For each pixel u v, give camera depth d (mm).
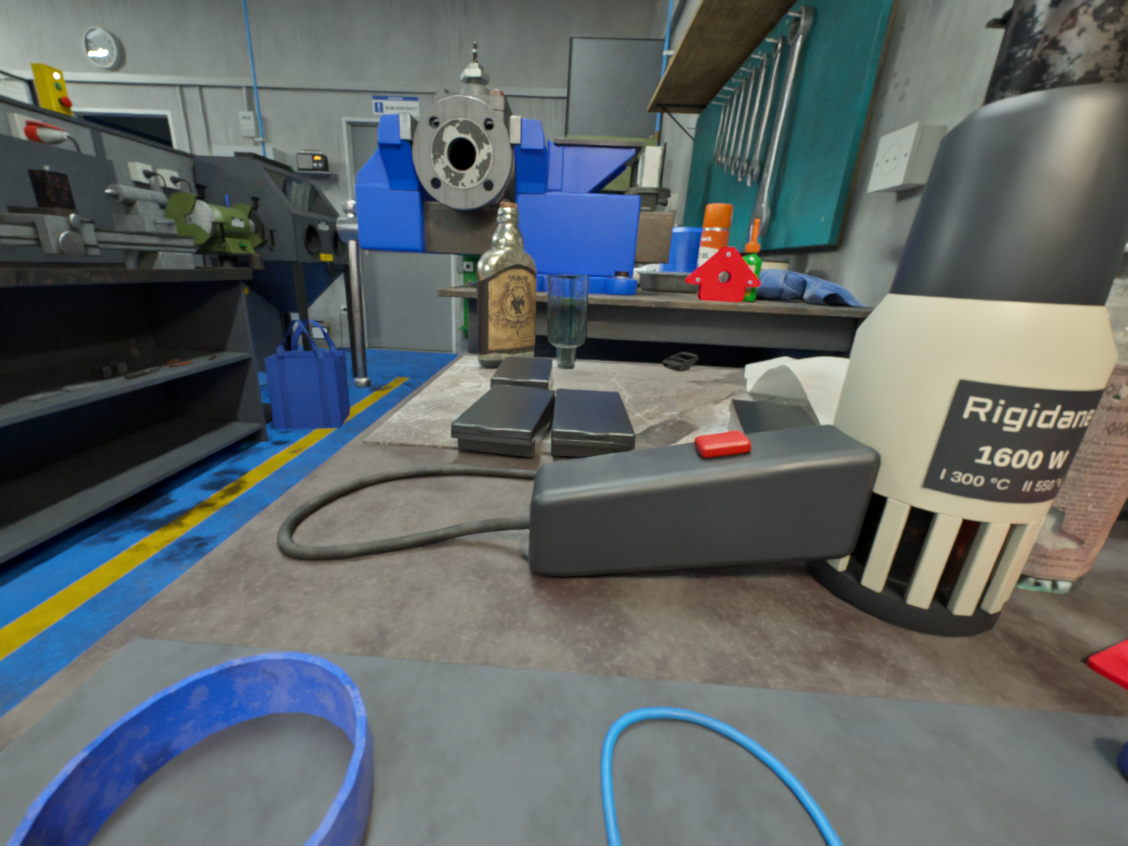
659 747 123
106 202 1856
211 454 2041
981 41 614
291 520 216
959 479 152
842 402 189
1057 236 133
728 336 739
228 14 3780
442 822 104
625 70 2786
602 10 3636
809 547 178
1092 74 129
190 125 4061
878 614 177
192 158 2537
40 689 134
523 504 252
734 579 198
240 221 2262
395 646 155
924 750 126
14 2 3835
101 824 101
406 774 114
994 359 140
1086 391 138
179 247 1825
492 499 255
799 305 712
